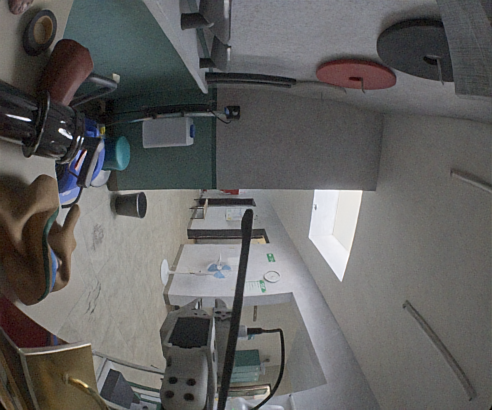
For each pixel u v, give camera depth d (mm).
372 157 1656
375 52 481
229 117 1118
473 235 593
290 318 3796
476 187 564
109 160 1079
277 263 3770
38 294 105
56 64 114
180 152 1481
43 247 121
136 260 2002
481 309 380
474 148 565
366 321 1707
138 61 663
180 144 1205
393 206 1494
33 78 102
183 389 65
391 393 951
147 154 1452
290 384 3783
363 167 1676
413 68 419
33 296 99
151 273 2434
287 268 3616
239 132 1488
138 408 921
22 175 118
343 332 2129
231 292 2994
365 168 1681
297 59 734
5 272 73
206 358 89
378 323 1501
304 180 1652
